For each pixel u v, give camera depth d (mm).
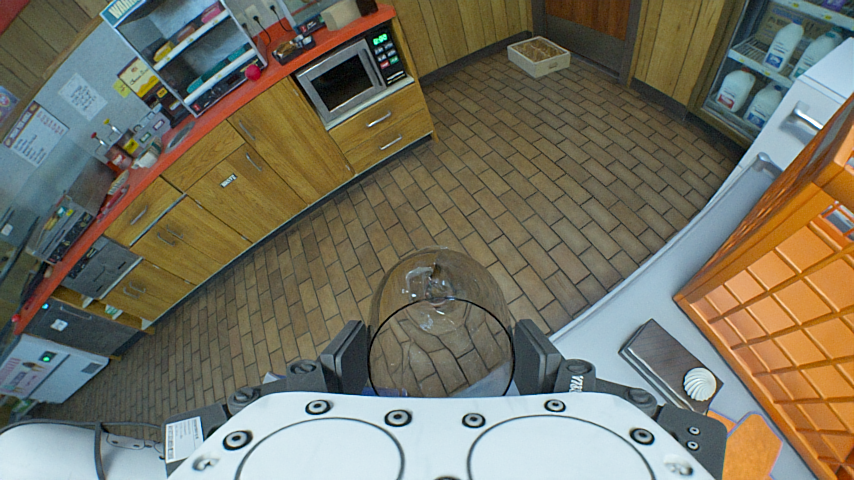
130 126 1373
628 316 334
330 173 1642
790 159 528
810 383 146
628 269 1124
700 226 352
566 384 75
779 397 203
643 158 1364
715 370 259
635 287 348
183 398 1431
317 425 50
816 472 144
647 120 1480
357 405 60
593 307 336
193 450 52
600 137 1519
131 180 1180
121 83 1180
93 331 1470
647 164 1339
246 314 1616
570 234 1292
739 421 216
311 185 1638
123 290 1380
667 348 265
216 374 1456
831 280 226
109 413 1545
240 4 1265
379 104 1464
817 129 399
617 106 1603
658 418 61
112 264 1252
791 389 200
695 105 1252
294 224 1877
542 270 1251
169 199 1230
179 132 1208
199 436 57
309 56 1113
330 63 1218
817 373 192
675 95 1359
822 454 151
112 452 149
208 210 1414
